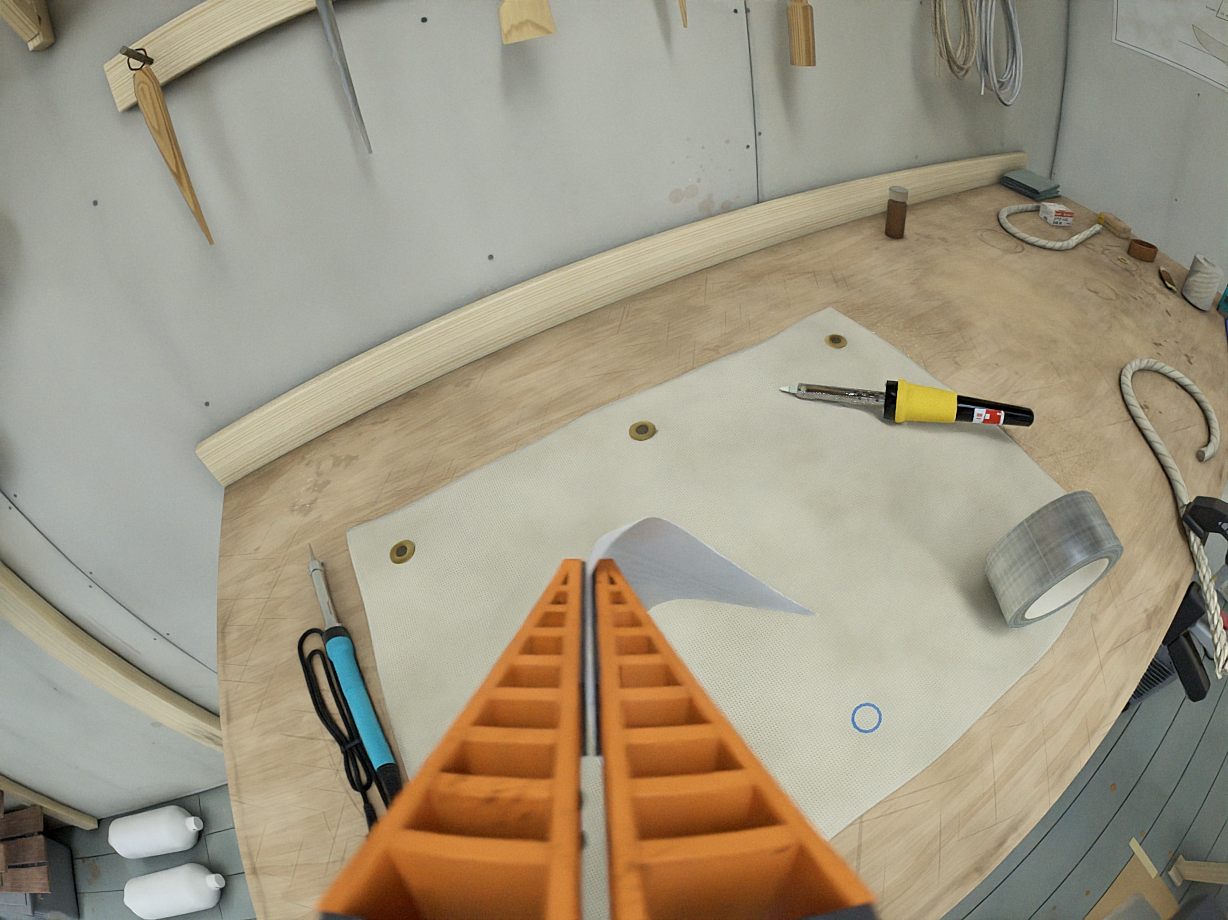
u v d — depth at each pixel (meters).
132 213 0.350
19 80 0.170
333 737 0.340
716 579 0.141
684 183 0.658
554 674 0.070
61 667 0.558
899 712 0.303
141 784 0.855
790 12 0.484
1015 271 0.657
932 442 0.460
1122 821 0.611
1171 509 0.337
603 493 0.481
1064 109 0.899
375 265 0.543
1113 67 0.674
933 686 0.309
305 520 0.514
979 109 0.793
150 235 0.376
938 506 0.411
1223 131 0.466
